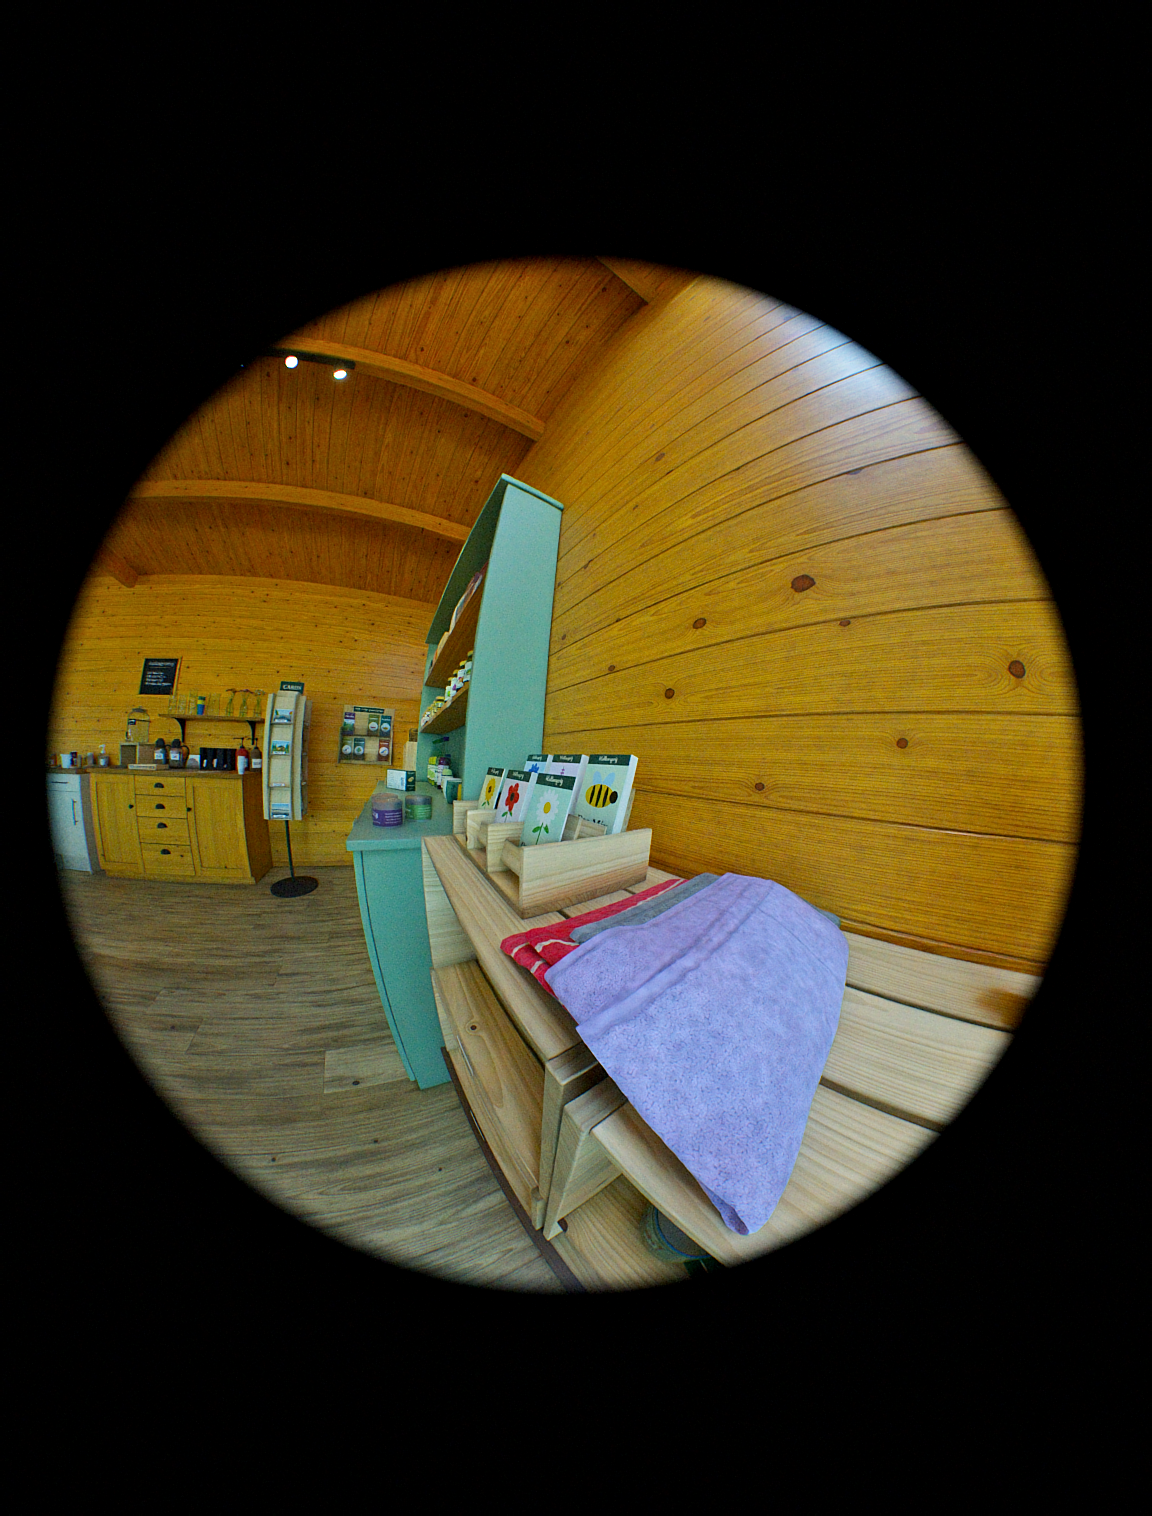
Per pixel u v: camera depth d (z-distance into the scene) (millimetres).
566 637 632
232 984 527
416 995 516
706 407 240
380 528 1418
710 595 325
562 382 661
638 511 424
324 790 1965
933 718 124
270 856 1620
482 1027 347
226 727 1361
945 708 114
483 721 604
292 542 1195
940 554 82
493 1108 205
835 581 185
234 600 1215
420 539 1631
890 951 124
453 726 1404
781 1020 75
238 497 584
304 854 1847
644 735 435
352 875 1919
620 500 464
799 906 170
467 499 1384
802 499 185
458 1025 342
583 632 576
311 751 1876
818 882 215
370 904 468
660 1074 64
